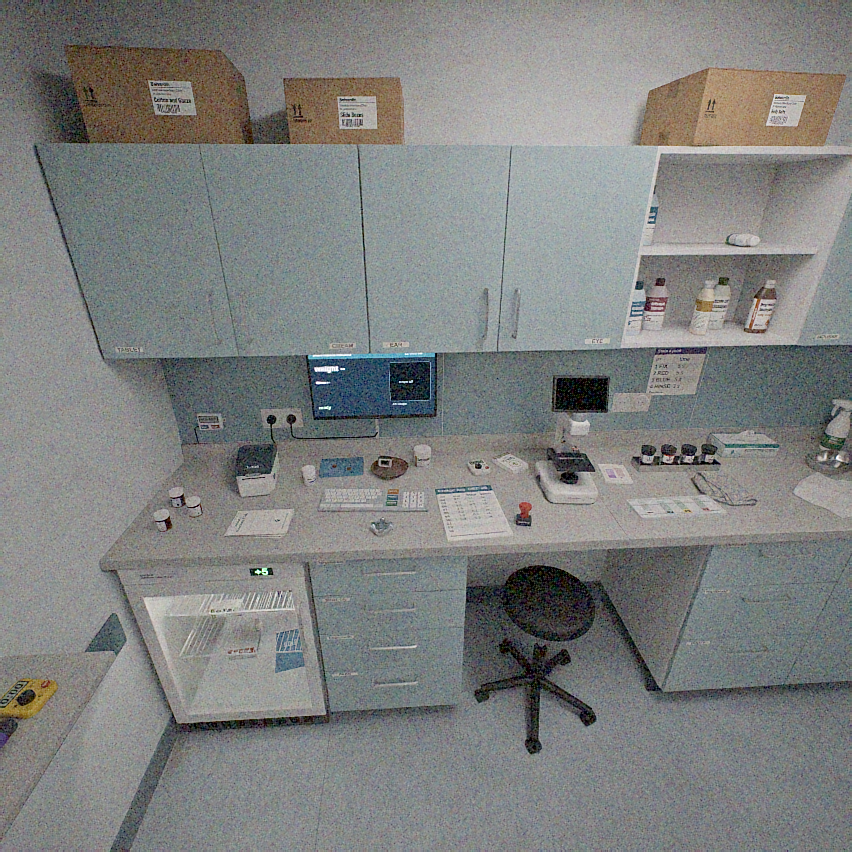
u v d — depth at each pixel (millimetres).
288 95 1163
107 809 1335
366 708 1716
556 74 1384
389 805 1533
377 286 1316
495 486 1673
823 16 1360
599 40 1354
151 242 1231
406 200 1223
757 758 1661
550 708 1830
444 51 1343
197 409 1784
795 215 1457
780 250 1377
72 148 1129
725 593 1560
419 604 1498
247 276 1283
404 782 1594
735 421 1952
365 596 1469
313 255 1269
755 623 1637
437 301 1344
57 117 1214
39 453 1122
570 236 1287
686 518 1496
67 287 1233
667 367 1821
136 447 1531
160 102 1132
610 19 1334
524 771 1624
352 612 1496
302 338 1368
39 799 1093
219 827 1479
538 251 1300
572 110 1426
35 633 1095
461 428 1889
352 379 1682
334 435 1869
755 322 1537
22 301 1084
